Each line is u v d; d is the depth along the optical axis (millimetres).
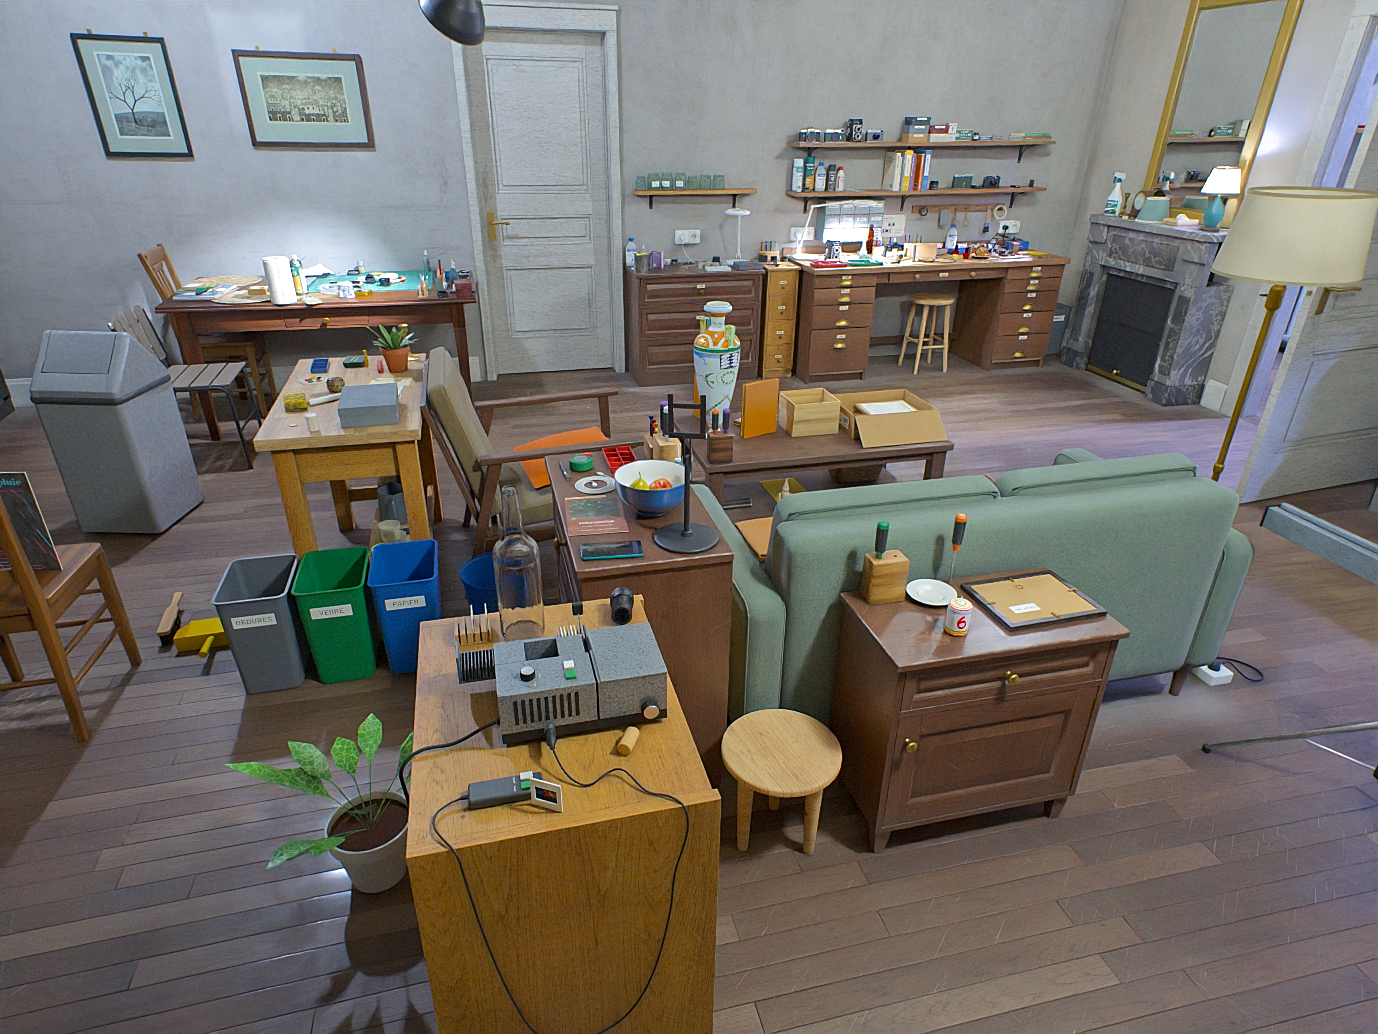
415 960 1888
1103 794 2363
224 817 2258
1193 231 5051
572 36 5138
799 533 2117
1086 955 1919
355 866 1974
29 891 2055
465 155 5162
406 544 2900
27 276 4913
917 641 1935
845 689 2188
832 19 5358
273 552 3570
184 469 3844
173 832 2213
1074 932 1970
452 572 3431
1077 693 2059
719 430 3561
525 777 1252
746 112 5471
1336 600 3309
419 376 3288
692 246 5761
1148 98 5642
